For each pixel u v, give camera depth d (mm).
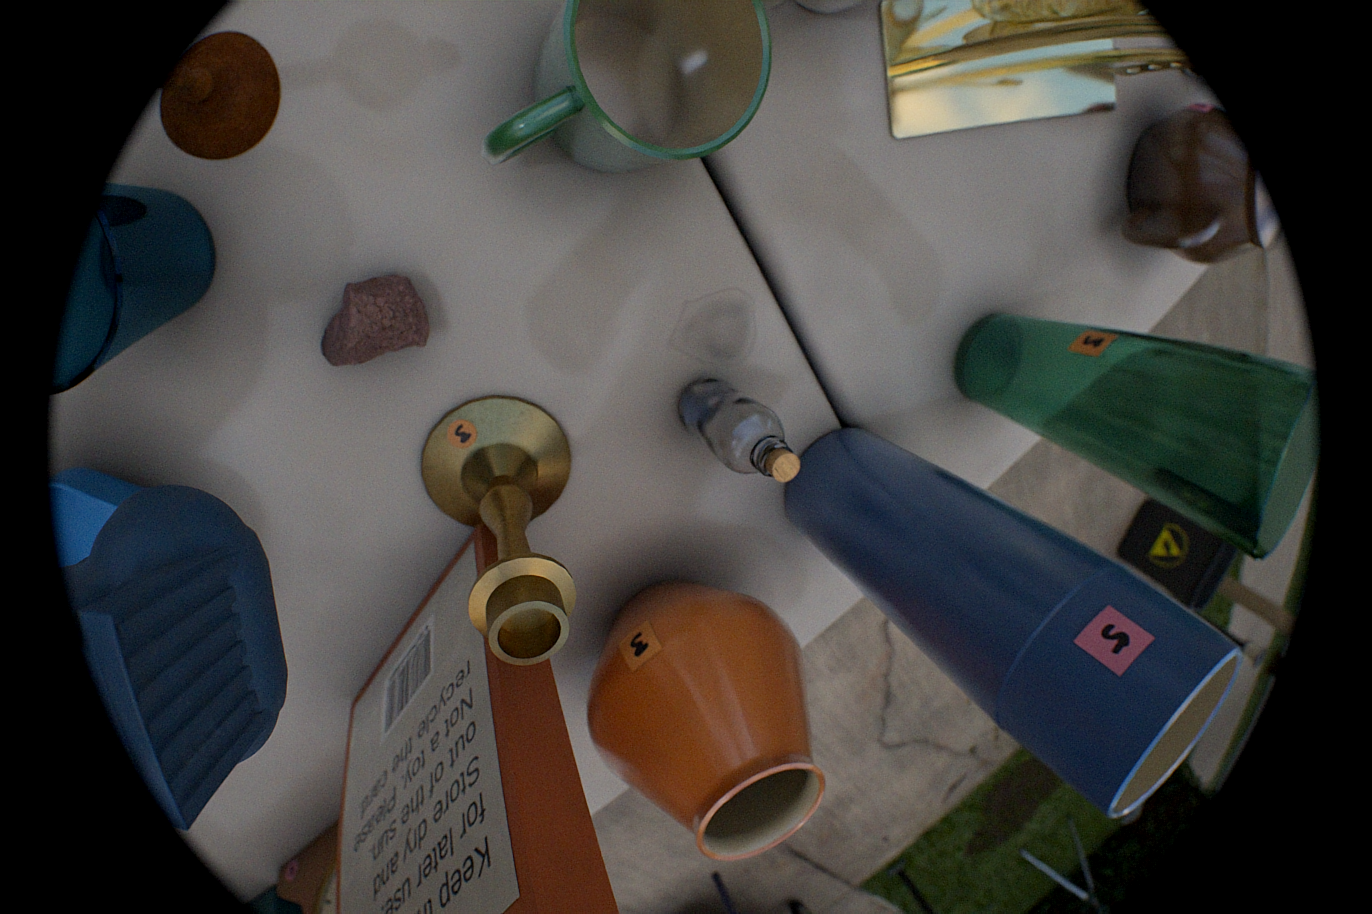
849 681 1788
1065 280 434
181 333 234
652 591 369
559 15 183
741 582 423
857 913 2732
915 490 314
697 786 267
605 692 307
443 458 296
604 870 166
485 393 301
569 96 191
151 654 66
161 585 71
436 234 263
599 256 296
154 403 239
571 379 315
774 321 350
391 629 331
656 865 1815
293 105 219
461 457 296
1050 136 375
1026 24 258
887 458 348
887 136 330
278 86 213
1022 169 377
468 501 307
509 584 194
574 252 290
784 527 418
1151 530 2073
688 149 202
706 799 263
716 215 311
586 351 312
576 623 381
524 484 304
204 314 236
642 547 377
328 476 285
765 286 341
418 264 265
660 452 354
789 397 375
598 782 451
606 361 319
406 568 321
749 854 286
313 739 339
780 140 307
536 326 297
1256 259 1906
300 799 352
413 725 253
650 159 207
